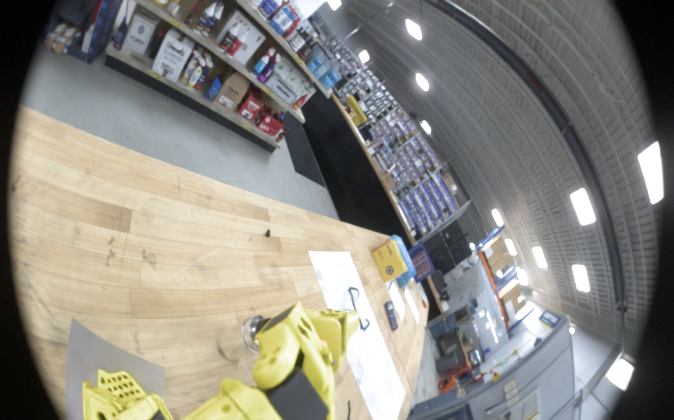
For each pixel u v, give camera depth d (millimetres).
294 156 2990
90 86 386
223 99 1578
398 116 5674
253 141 2134
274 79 1654
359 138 3311
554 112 1425
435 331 5215
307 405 70
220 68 1567
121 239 172
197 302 261
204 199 377
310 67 1696
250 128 1920
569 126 1238
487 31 2098
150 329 163
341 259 823
